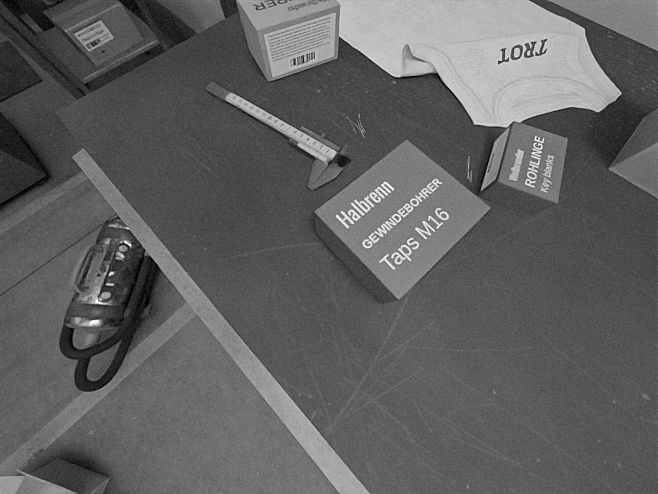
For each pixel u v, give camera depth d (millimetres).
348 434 186
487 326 213
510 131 250
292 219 247
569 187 262
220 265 230
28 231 1225
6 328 1069
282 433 944
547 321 215
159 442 932
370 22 353
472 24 352
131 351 1039
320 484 892
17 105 1512
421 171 207
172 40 1729
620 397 195
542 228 245
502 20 356
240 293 222
